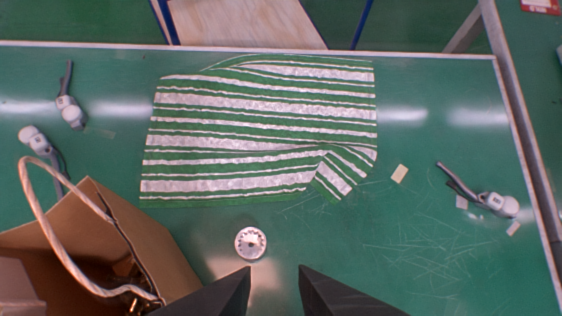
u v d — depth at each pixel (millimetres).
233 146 621
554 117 684
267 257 558
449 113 675
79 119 607
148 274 280
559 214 611
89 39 1654
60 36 1652
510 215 589
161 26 1408
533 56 737
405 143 646
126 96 651
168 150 612
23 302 283
